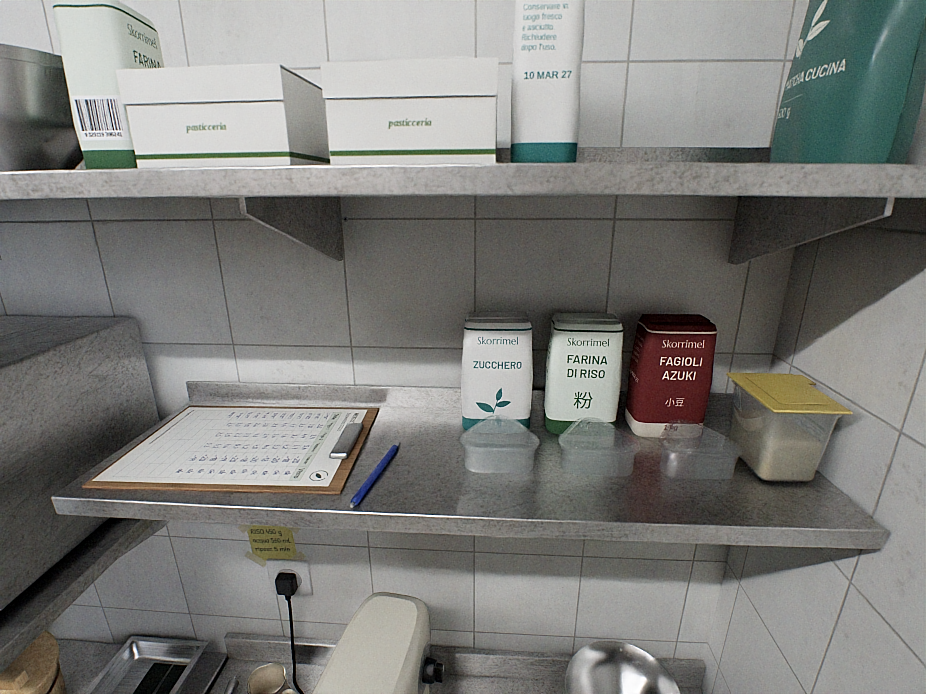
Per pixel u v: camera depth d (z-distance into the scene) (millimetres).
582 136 646
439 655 948
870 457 527
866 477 532
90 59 469
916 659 459
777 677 688
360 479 587
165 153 464
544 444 666
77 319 744
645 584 880
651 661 879
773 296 697
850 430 559
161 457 627
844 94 434
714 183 376
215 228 720
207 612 980
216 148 460
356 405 788
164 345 789
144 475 586
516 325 646
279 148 456
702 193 379
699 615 896
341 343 766
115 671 939
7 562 552
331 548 902
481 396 677
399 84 429
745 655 778
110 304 772
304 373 788
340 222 705
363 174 392
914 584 465
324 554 908
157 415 807
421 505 538
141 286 758
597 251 693
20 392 567
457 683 945
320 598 945
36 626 553
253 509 535
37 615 556
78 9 459
